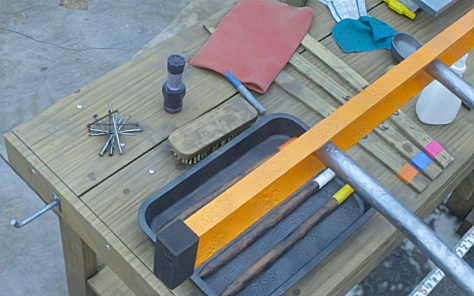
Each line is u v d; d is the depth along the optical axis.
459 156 1.275
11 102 2.469
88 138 1.334
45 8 2.722
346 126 0.903
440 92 1.234
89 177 1.289
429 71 1.007
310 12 1.462
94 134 1.334
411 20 1.482
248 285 1.156
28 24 2.677
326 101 1.346
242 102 1.303
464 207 2.077
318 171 0.957
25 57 2.582
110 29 2.635
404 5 1.482
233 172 1.271
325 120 0.907
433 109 1.272
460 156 1.275
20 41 2.629
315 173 0.956
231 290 1.135
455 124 1.317
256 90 1.364
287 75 1.385
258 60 1.402
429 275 1.910
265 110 1.333
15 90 2.498
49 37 2.631
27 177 1.384
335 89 1.361
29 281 2.109
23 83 2.513
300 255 1.178
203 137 1.264
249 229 1.209
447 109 1.269
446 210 2.149
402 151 1.276
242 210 0.930
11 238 2.186
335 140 0.984
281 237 1.198
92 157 1.311
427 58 0.965
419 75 1.047
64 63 2.553
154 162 1.298
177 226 0.830
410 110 1.338
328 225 1.205
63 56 2.572
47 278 2.110
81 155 1.315
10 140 1.345
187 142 1.260
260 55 1.412
